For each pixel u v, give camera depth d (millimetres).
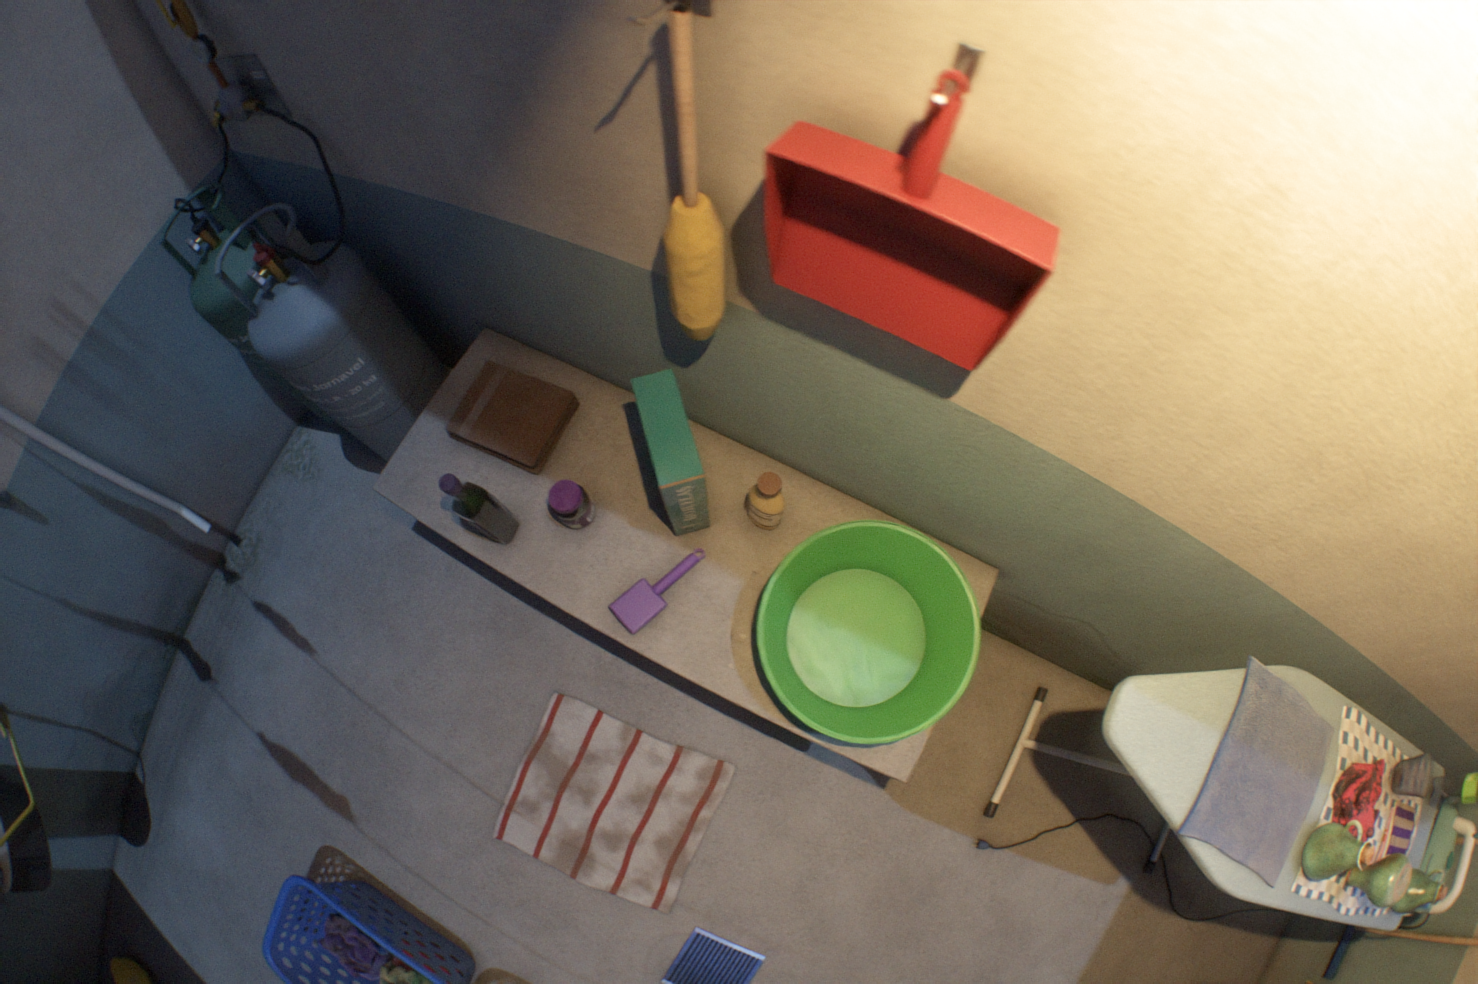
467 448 1214
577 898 1306
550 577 1128
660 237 731
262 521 1626
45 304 686
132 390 1048
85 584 1036
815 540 1021
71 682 1008
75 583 997
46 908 740
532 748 1430
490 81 566
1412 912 438
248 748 1387
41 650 883
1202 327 424
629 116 551
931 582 1056
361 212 1042
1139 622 1004
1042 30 288
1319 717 604
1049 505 836
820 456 1095
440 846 1336
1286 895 514
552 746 1435
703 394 1101
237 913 1190
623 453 1210
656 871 1332
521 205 794
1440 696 517
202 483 1412
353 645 1509
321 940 1089
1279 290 337
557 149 646
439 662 1502
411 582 1572
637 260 802
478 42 509
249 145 943
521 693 1481
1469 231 153
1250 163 272
